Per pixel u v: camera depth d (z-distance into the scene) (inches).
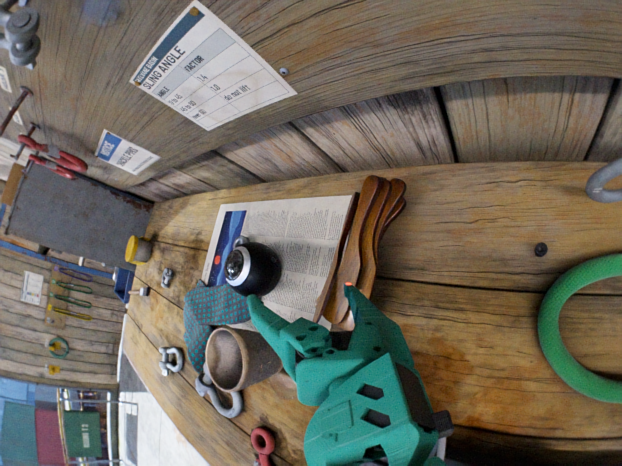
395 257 11.47
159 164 17.79
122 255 34.49
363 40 5.63
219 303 17.75
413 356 9.52
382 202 10.82
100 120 11.70
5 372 59.83
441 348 8.95
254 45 6.41
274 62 7.04
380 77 6.82
